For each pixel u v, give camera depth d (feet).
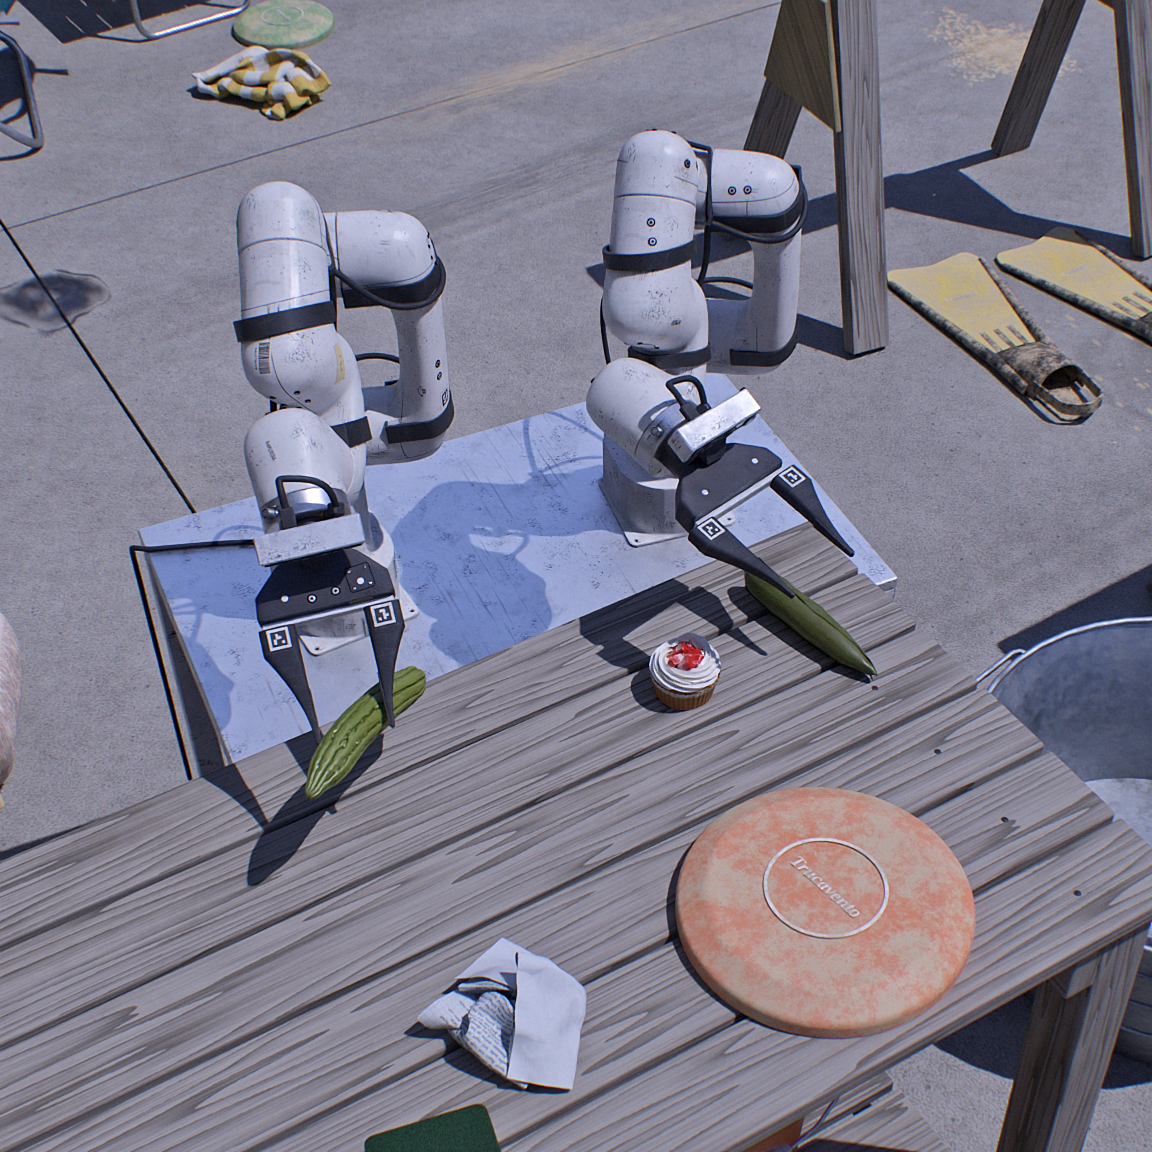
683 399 5.433
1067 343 11.489
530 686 5.713
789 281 6.098
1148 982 7.161
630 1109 4.613
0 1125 4.611
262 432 5.169
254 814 5.349
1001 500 10.379
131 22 15.049
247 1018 4.832
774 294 6.109
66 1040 4.792
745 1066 4.698
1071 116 13.615
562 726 5.586
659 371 5.709
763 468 5.554
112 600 9.897
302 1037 4.786
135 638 9.676
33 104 13.907
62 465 10.766
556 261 12.288
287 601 5.082
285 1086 4.679
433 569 6.790
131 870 5.205
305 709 5.028
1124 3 11.356
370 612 5.107
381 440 6.019
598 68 14.309
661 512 6.807
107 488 10.602
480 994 4.837
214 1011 4.850
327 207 12.851
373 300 5.577
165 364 11.497
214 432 10.974
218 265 12.326
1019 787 5.373
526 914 5.066
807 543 6.186
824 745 5.509
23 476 10.697
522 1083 4.637
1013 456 10.669
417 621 6.586
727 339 6.347
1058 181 12.933
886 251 12.306
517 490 7.119
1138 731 8.656
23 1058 4.754
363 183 13.084
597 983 4.894
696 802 5.353
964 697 5.645
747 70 14.241
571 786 5.439
